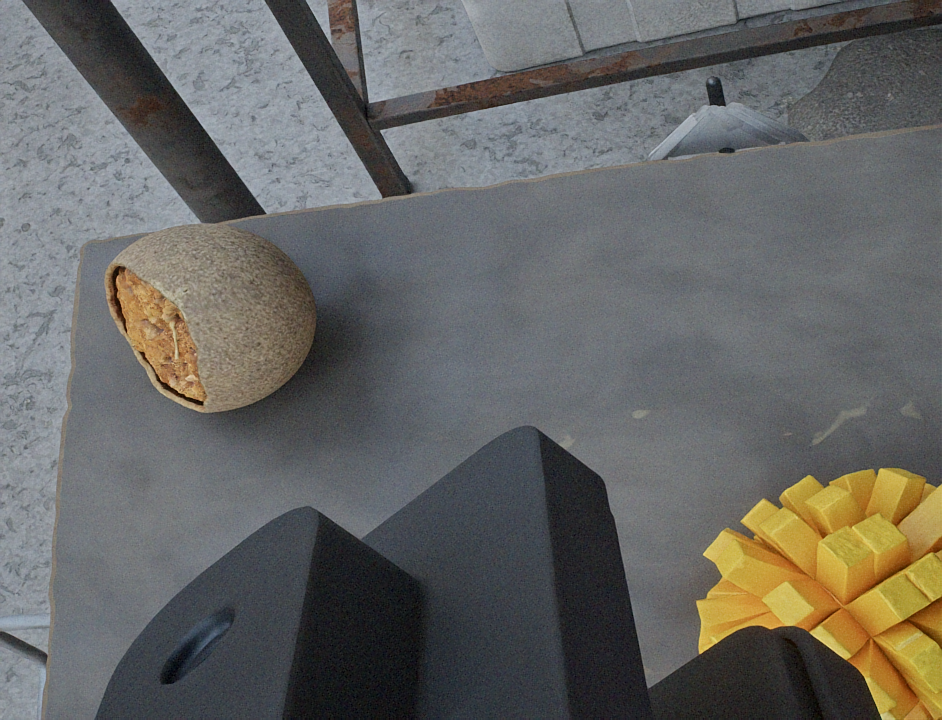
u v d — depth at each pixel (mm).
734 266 562
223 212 1248
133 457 575
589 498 83
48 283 1625
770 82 1557
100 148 1709
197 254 527
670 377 545
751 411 531
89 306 617
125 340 604
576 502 81
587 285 571
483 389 558
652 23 1583
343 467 554
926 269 544
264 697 63
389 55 1686
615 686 65
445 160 1594
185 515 558
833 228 561
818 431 522
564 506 79
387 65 1679
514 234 590
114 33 1043
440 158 1597
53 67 1795
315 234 610
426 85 1652
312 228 612
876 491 472
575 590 71
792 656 90
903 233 554
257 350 528
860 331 537
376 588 76
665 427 535
